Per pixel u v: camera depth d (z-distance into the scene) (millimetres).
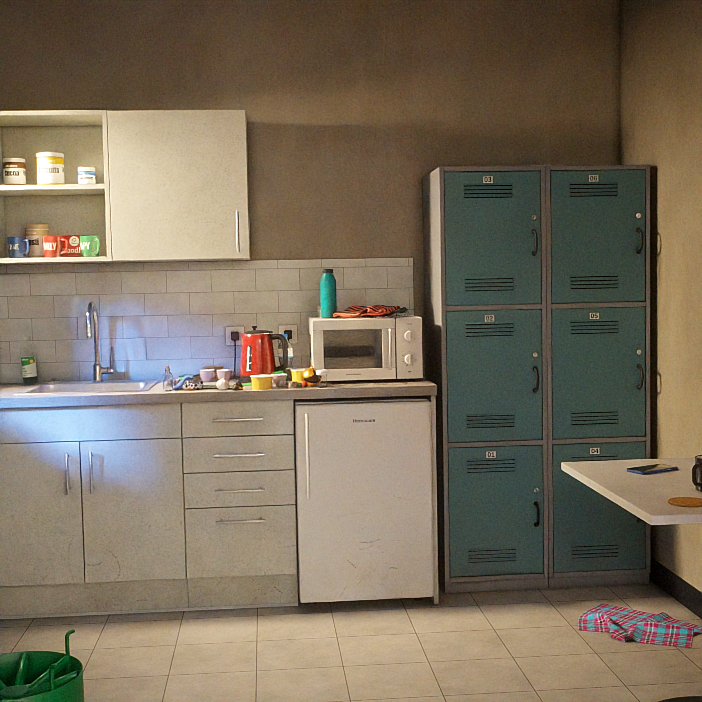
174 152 4320
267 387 4152
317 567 4191
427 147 4739
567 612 4141
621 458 4445
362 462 4179
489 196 4320
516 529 4427
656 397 4452
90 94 4597
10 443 4106
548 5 4744
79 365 4665
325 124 4693
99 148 4585
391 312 4333
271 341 4450
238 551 4200
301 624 4061
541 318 4383
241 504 4188
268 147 4679
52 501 4123
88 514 4139
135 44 4600
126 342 4676
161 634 3978
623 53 4744
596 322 4397
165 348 4692
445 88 4729
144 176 4316
